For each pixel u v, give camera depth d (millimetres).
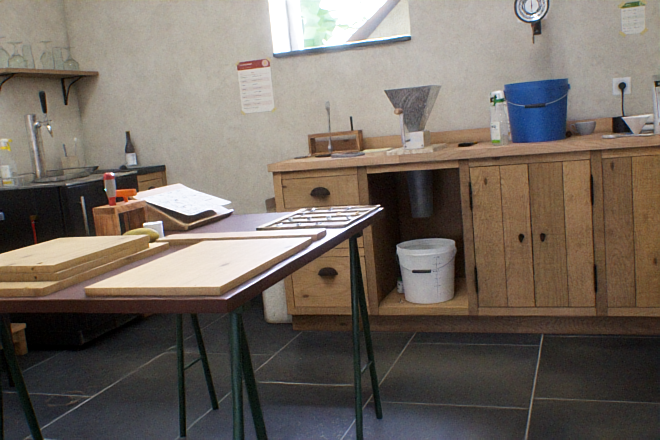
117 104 4453
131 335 3889
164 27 4254
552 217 3130
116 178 3894
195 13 4173
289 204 3530
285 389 2894
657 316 3107
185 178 4386
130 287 1441
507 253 3222
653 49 3426
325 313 3570
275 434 2486
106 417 2779
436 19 3732
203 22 4166
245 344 1540
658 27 3403
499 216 3205
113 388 3094
